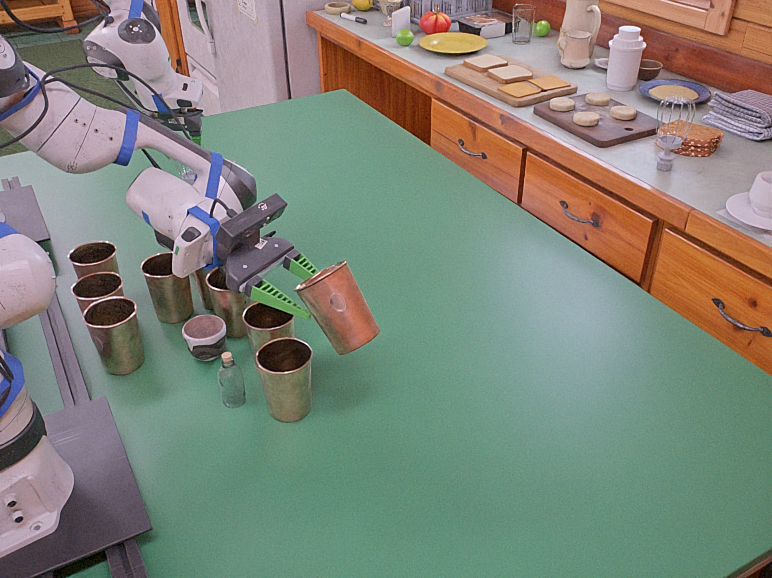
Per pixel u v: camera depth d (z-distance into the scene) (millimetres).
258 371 1296
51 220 1764
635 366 1305
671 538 1011
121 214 1784
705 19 2027
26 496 957
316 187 1889
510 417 1205
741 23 1960
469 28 2475
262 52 2914
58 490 1002
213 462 1133
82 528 980
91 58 1484
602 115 1861
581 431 1177
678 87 2023
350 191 1868
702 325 1568
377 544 1009
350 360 1328
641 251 1659
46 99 1037
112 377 1298
